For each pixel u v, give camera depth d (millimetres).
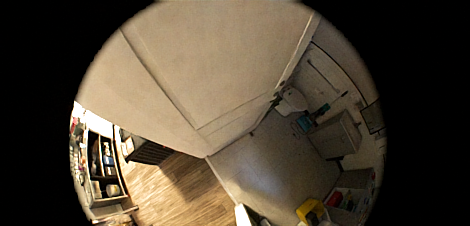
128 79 169
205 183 1559
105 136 1419
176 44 177
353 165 1153
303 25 212
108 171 1212
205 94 415
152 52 158
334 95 1067
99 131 1259
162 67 212
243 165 1623
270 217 1404
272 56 382
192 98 392
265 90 680
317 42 739
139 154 1026
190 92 358
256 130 1766
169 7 74
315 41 753
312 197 1448
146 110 296
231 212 1443
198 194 1515
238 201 1486
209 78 348
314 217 1049
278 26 221
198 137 765
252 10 147
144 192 1500
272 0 103
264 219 1361
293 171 1581
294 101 1395
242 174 1589
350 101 841
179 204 1469
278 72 537
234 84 456
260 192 1514
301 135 1738
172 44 171
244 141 1719
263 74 491
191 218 1413
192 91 359
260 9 144
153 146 1115
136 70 167
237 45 265
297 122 1784
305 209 1209
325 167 1573
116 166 1471
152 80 224
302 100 1405
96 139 1195
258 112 1059
